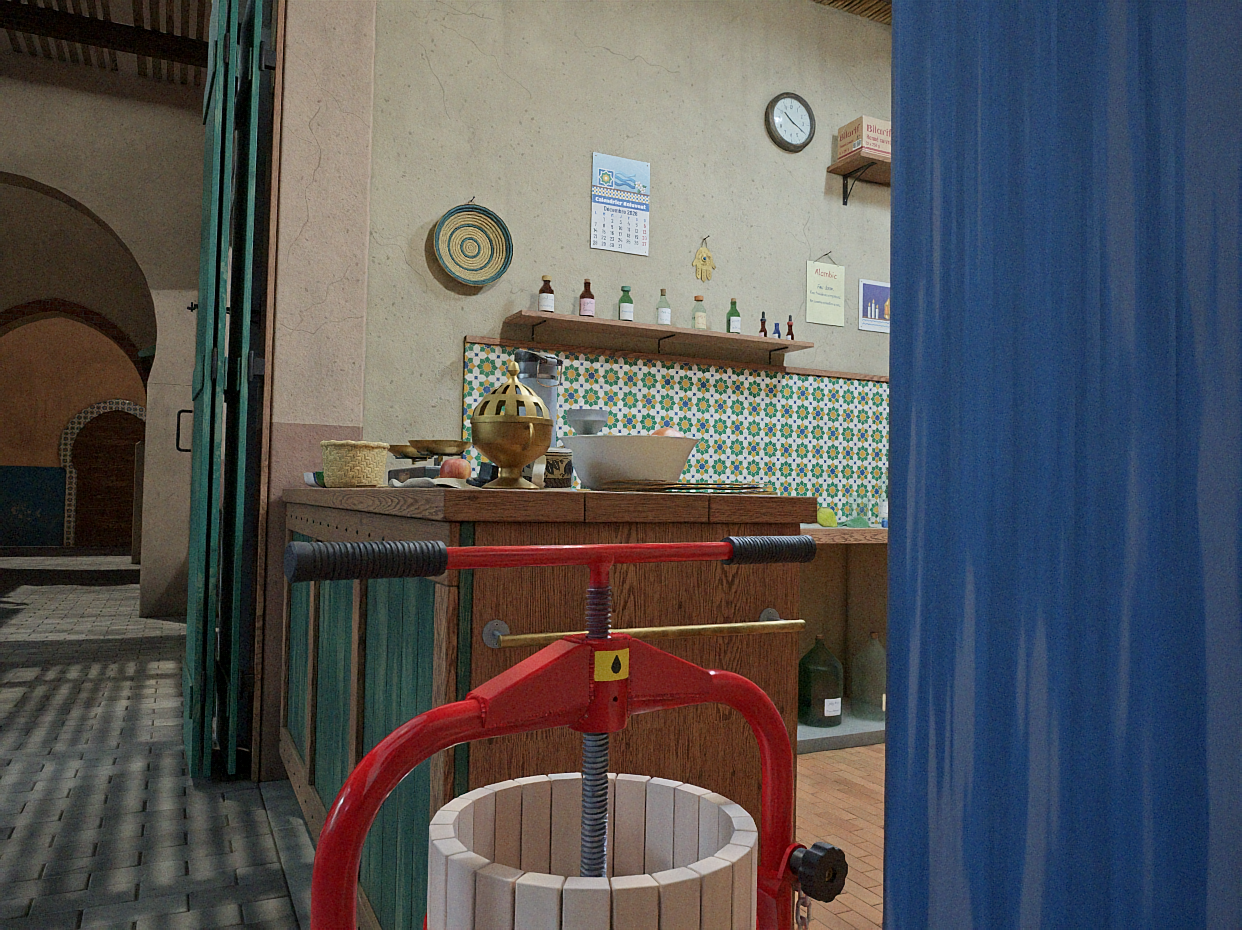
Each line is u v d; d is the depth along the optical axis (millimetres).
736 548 925
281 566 2788
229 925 1840
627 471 1494
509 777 1151
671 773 1253
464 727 736
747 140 3752
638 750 1232
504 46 3298
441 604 1142
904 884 87
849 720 3464
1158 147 66
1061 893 71
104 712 3554
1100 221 70
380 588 1552
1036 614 74
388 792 699
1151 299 66
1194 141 63
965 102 83
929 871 84
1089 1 71
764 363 3765
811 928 1877
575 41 3422
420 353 3141
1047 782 73
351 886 680
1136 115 67
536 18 3355
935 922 83
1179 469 64
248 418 3238
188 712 2702
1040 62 76
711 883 721
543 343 3314
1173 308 64
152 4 5329
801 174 3869
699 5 3665
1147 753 65
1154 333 66
